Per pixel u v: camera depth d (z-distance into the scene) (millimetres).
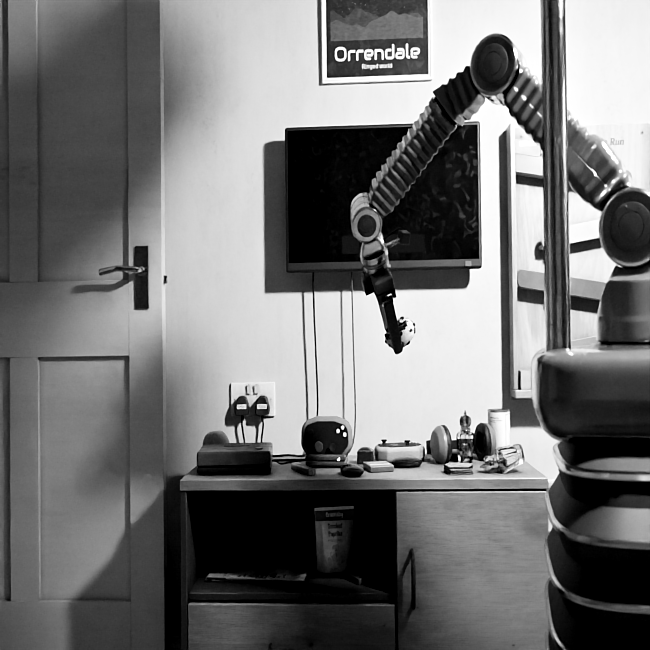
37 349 2349
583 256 2429
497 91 1641
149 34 2342
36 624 2337
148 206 2334
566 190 1492
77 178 2363
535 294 2436
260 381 2502
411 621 2044
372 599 2073
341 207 2409
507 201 2452
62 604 2333
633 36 2444
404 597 2046
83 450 2350
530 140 2394
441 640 2038
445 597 2039
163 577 2315
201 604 2084
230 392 2507
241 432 2503
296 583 2165
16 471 2348
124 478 2341
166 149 2532
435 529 2043
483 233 2464
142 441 2325
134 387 2329
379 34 2485
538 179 2441
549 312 1494
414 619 2043
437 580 2041
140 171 2337
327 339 2490
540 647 2022
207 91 2526
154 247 2331
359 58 2489
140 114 2340
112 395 2347
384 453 2281
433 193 2392
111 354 2335
